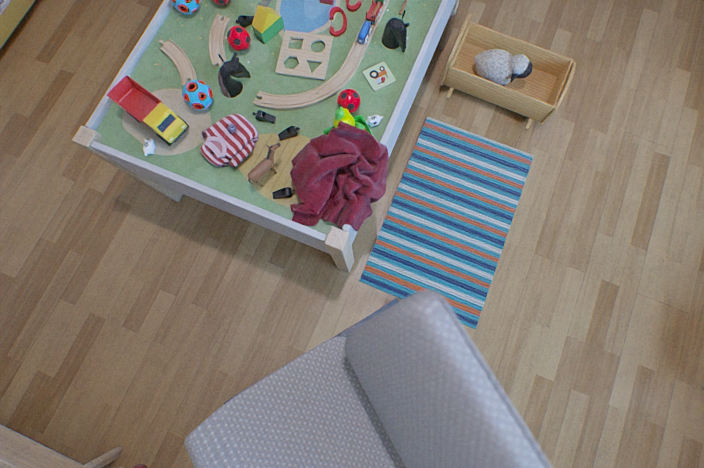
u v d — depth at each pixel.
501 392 0.480
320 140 0.905
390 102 0.994
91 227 1.396
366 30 0.997
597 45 1.561
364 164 0.873
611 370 1.278
